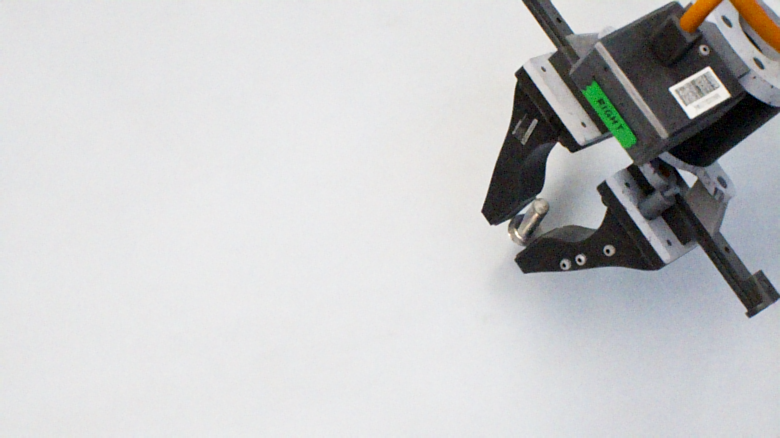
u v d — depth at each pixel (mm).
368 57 681
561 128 530
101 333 637
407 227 654
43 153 664
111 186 659
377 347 636
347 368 633
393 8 689
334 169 662
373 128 669
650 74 428
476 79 677
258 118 670
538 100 534
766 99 480
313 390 630
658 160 514
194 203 657
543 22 544
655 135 423
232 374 632
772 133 670
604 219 540
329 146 666
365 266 648
